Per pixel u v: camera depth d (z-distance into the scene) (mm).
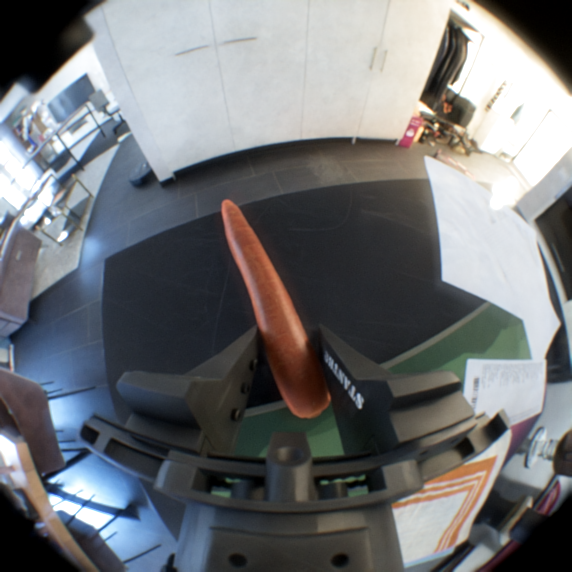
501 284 145
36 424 294
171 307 139
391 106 1160
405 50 599
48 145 1868
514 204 206
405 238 161
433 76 817
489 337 127
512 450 79
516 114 1040
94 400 827
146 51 382
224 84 812
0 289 518
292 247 155
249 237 136
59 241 1179
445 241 161
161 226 1245
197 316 137
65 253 1196
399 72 813
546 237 518
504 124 1275
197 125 1035
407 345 131
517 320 131
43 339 919
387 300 142
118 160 1646
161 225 1248
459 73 661
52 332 951
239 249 133
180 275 147
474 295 143
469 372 118
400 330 134
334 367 90
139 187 1412
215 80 764
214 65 659
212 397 60
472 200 188
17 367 757
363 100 1107
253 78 826
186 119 956
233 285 145
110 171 1576
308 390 97
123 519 478
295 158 1469
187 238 159
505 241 168
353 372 72
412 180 190
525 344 121
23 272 840
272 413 115
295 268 149
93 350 942
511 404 101
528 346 120
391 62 734
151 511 578
